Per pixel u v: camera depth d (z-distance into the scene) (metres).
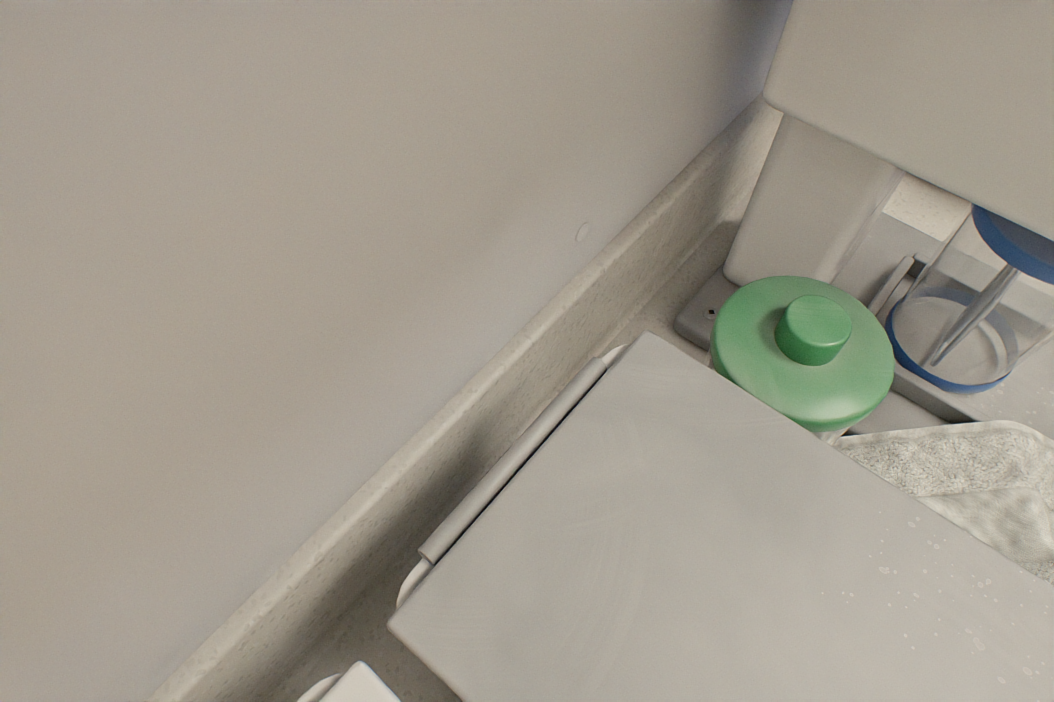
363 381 0.300
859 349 0.356
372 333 0.284
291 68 0.181
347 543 0.358
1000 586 0.278
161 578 0.264
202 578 0.287
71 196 0.155
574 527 0.289
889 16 0.301
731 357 0.356
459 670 0.260
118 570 0.241
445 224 0.281
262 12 0.166
